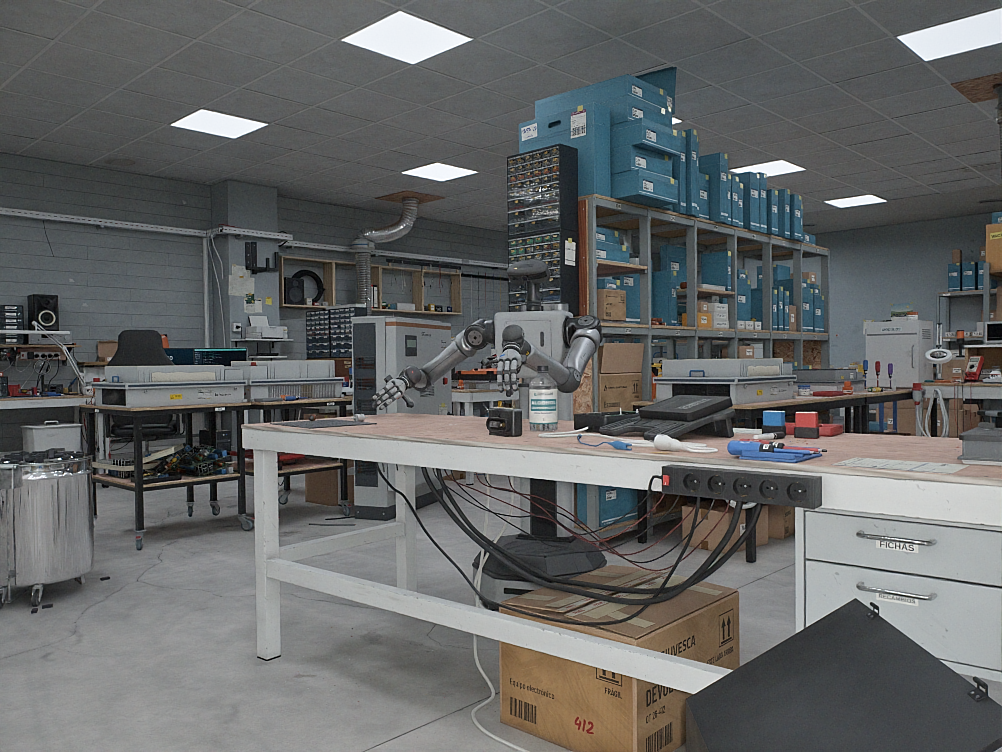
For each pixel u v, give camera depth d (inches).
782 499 61.85
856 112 253.51
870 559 61.98
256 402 197.23
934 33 191.82
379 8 175.52
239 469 195.70
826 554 64.08
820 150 299.29
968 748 33.81
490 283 467.05
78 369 306.99
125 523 208.03
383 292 411.32
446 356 135.76
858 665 44.01
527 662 87.33
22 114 246.03
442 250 440.13
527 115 252.91
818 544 64.46
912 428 360.63
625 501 179.55
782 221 233.91
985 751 33.37
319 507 228.14
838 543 63.47
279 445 106.11
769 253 228.38
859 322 479.22
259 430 108.96
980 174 341.00
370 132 269.40
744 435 87.11
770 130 272.37
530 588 124.41
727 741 44.60
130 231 320.54
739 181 220.09
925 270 453.41
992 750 33.35
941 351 227.37
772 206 225.02
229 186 334.67
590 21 183.69
